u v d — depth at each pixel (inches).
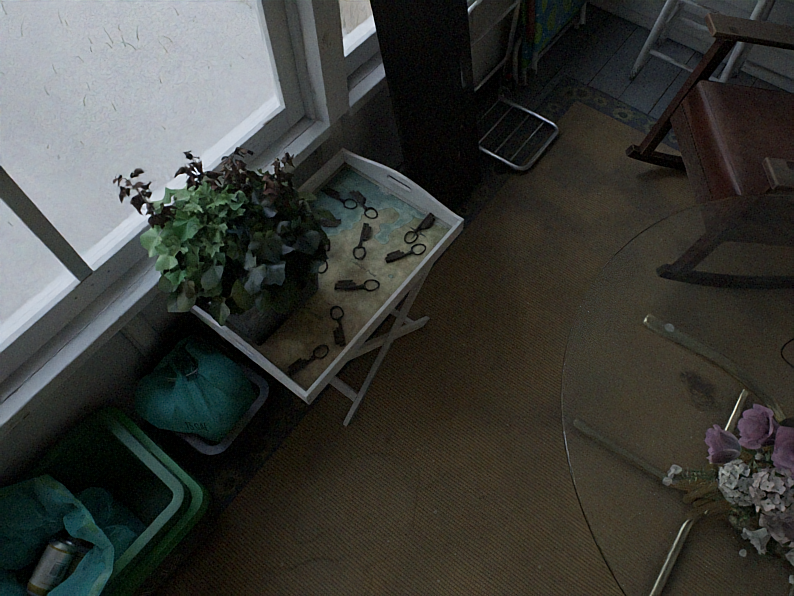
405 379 75.73
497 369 76.32
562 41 107.03
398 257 63.07
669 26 102.37
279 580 64.57
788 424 41.88
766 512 34.51
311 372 57.14
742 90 75.07
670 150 94.16
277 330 59.39
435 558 65.61
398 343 78.14
